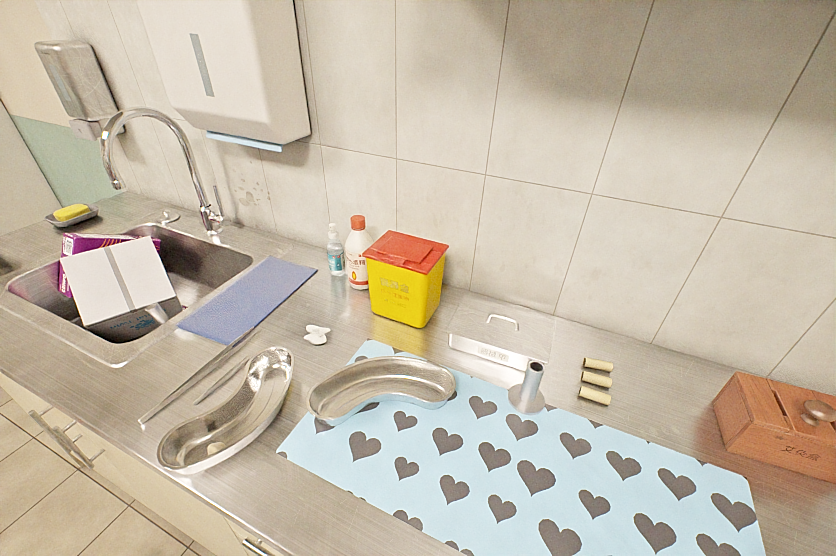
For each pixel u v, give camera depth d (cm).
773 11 47.6
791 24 47.5
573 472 56.2
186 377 68.9
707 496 53.9
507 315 78.0
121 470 101.4
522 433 61.2
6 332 77.0
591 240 72.8
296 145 91.3
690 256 66.8
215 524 83.1
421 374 68.7
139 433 59.8
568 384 69.6
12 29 115.6
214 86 75.5
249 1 63.8
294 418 62.6
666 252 68.1
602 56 57.2
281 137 78.9
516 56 62.0
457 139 73.6
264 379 68.8
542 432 61.4
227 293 88.2
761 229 60.2
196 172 101.1
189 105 81.2
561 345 77.7
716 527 50.7
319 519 50.4
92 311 83.2
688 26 51.5
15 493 137.4
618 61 56.7
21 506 133.9
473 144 72.7
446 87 69.3
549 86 62.3
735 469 57.3
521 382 69.7
